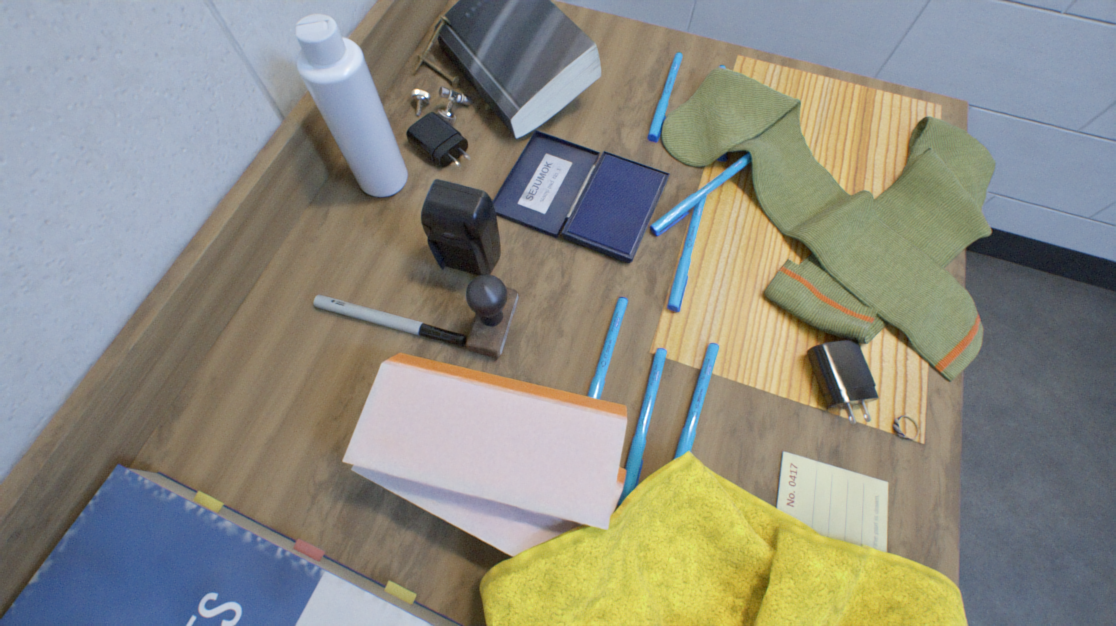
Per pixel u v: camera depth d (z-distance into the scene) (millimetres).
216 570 331
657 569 358
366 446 330
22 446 344
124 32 324
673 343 445
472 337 425
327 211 500
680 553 366
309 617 321
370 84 405
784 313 458
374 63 530
